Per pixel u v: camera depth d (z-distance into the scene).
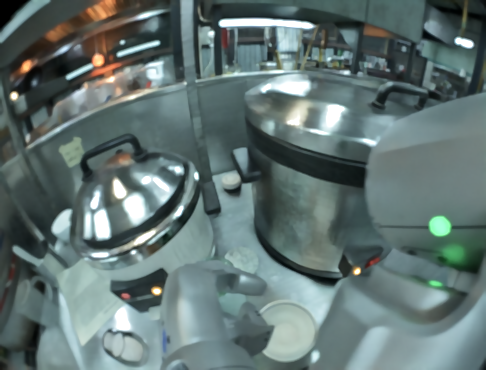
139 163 0.302
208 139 0.683
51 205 0.416
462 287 0.083
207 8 0.522
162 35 3.313
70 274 0.369
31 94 0.249
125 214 0.250
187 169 0.397
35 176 0.326
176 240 0.314
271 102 0.292
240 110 0.666
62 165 0.421
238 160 0.386
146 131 0.552
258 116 0.296
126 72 1.979
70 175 0.461
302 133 0.256
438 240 0.051
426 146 0.052
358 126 0.240
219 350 0.081
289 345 0.325
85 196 0.237
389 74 3.751
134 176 0.280
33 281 0.301
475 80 1.935
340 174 0.270
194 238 0.366
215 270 0.175
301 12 0.606
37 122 1.445
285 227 0.400
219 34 0.504
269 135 0.301
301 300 0.439
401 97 0.375
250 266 0.473
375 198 0.074
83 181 0.248
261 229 0.497
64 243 0.444
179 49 0.739
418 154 0.055
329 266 0.427
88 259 0.217
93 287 0.369
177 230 0.309
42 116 1.476
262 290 0.205
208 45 2.489
